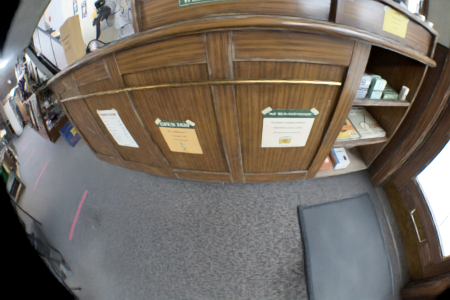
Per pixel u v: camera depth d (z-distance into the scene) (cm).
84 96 38.9
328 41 34.8
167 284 30.4
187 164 71.7
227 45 35.6
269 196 82.4
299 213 71.8
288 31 33.6
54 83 31.9
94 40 41.5
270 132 56.8
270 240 59.9
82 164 77.0
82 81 36.3
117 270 23.5
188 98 46.8
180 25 29.0
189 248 52.5
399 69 54.1
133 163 73.8
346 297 22.6
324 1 28.6
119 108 48.2
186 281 35.4
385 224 53.5
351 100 46.6
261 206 77.0
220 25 29.6
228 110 48.4
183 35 33.1
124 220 54.7
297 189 85.5
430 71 38.1
